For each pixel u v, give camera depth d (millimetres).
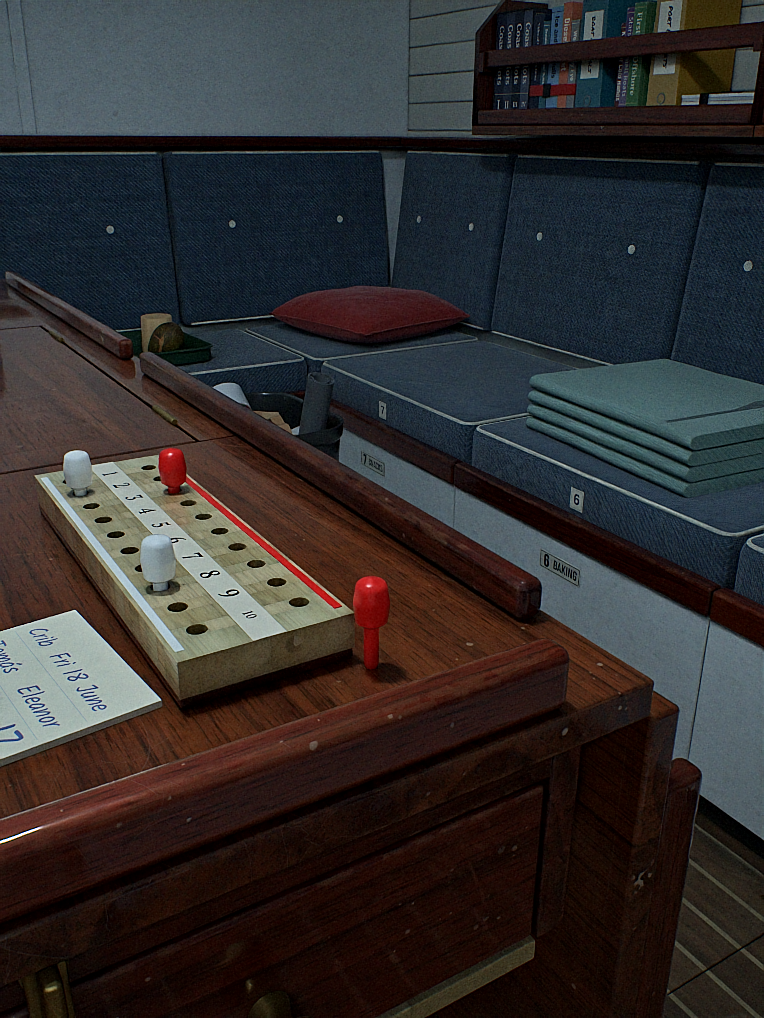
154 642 408
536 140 2233
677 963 1170
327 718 337
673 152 1900
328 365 2198
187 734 377
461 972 434
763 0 1750
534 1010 562
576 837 492
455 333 2522
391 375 2093
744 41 1589
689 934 1212
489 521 1709
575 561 1524
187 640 399
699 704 1349
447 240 2582
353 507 592
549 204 2231
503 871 424
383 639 449
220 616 419
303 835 334
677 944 1197
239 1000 362
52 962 295
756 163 1767
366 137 2660
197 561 472
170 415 785
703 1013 1104
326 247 2681
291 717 388
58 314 1190
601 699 403
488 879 420
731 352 1832
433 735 355
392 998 412
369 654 419
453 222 2552
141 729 380
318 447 1581
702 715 1348
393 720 342
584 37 1935
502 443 1677
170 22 2360
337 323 2332
